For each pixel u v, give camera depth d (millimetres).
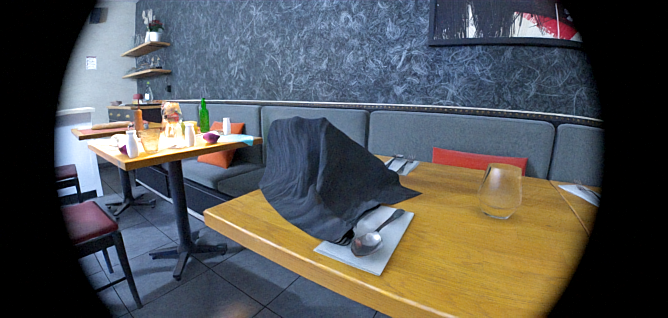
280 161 648
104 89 2991
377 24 1345
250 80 1973
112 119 2915
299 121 597
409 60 1287
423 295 266
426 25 1208
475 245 363
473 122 1026
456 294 264
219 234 1680
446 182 668
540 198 543
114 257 1297
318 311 1066
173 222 1799
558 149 865
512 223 428
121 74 3159
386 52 1346
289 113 1580
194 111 2206
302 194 547
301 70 1681
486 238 382
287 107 1608
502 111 1019
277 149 646
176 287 1145
